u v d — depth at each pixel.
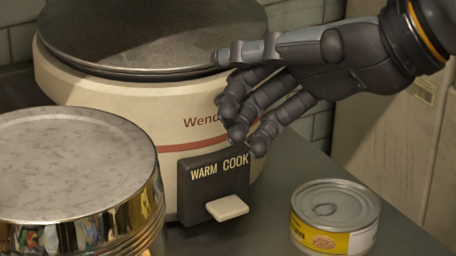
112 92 0.836
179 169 0.871
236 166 0.888
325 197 0.918
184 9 0.885
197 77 0.852
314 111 1.383
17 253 0.610
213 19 0.878
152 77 0.831
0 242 0.609
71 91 0.857
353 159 1.356
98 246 0.618
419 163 1.228
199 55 0.840
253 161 0.933
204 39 0.854
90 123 0.708
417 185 1.244
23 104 0.879
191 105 0.844
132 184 0.636
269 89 0.786
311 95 0.786
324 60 0.733
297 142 1.070
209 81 0.843
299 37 0.730
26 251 0.608
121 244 0.628
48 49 0.876
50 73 0.870
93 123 0.708
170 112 0.842
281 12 1.261
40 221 0.601
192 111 0.847
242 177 0.899
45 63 0.879
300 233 0.896
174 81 0.847
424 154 1.215
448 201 1.198
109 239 0.621
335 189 0.930
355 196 0.920
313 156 1.045
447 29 0.669
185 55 0.837
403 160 1.256
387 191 1.305
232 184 0.897
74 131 0.698
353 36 0.707
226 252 0.901
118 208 0.617
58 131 0.699
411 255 0.897
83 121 0.711
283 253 0.900
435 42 0.682
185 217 0.890
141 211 0.636
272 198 0.977
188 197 0.877
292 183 1.000
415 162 1.235
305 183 0.933
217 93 0.849
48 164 0.661
